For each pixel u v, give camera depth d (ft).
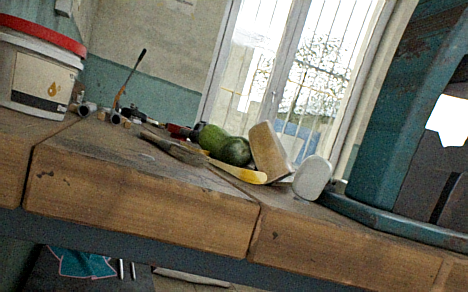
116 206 0.646
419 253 0.794
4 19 0.935
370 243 0.766
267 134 1.158
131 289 4.407
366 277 0.783
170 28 7.026
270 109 8.107
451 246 0.886
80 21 4.731
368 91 8.220
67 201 0.628
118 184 0.639
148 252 0.871
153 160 0.858
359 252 0.766
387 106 0.978
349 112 8.485
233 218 0.695
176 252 0.886
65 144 0.678
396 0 8.118
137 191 0.648
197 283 6.898
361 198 0.994
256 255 0.722
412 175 0.945
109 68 6.968
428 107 0.903
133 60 7.019
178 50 7.139
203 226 0.687
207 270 0.912
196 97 7.402
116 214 0.650
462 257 0.847
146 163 0.768
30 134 0.667
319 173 0.947
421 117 0.906
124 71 7.030
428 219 0.982
